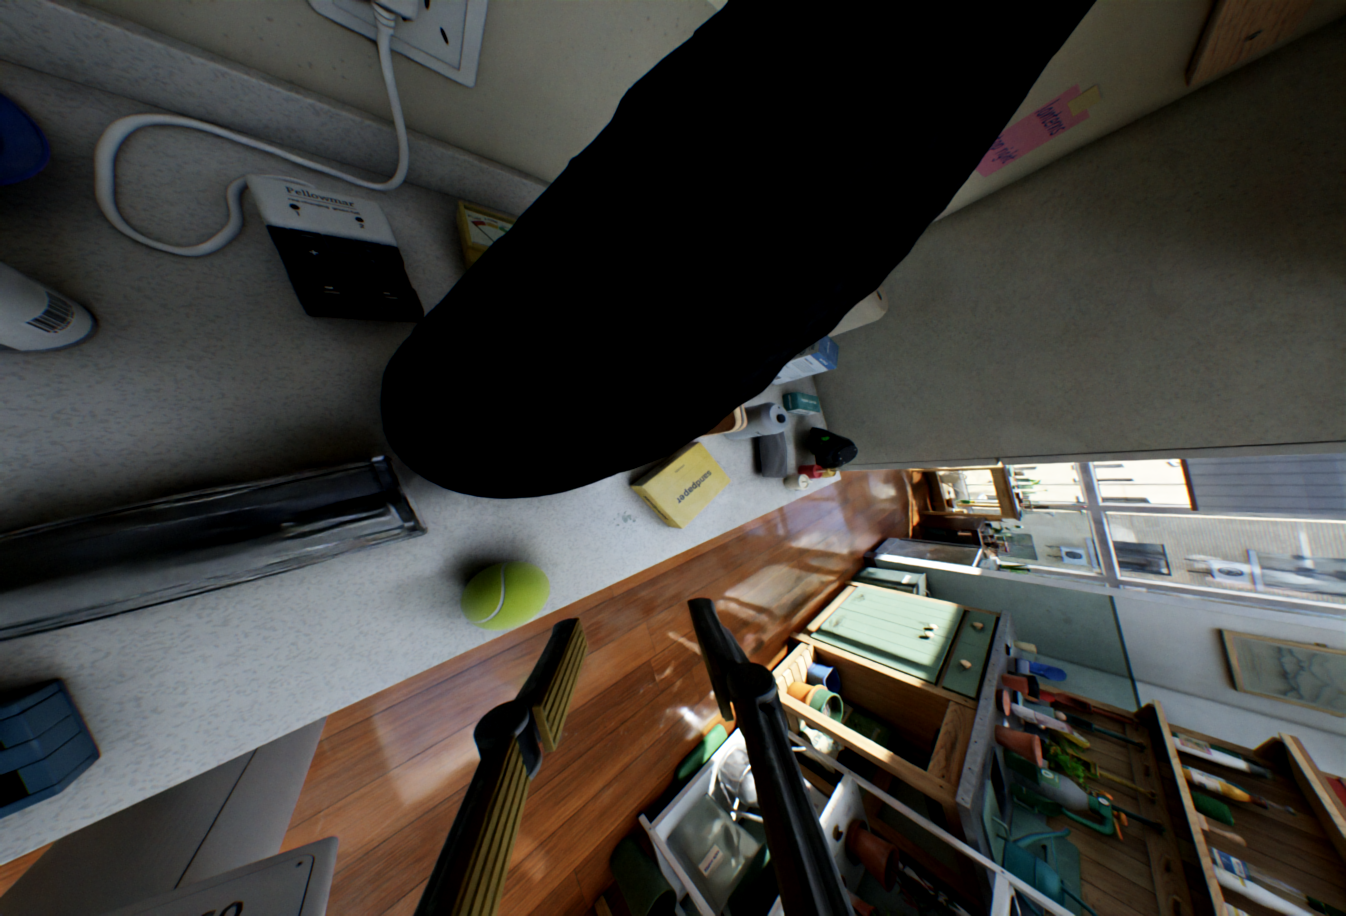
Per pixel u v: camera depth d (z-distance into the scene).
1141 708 1.478
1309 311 0.332
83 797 0.164
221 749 0.190
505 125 0.267
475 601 0.234
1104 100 0.339
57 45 0.179
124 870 0.246
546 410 0.099
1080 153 0.406
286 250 0.225
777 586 1.907
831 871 0.065
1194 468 2.755
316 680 0.217
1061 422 0.473
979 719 1.208
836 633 1.831
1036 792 1.248
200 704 0.188
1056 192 0.427
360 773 0.797
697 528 0.444
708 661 0.123
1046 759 1.340
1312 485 2.413
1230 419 0.377
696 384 0.085
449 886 0.067
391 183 0.273
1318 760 1.274
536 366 0.091
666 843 1.160
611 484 0.374
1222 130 0.341
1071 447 0.472
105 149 0.194
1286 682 1.398
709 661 0.123
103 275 0.191
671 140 0.056
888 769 1.133
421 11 0.191
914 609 1.930
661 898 1.040
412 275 0.285
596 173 0.070
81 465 0.177
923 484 3.928
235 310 0.220
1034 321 0.468
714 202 0.055
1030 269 0.459
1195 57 0.301
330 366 0.244
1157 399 0.409
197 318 0.209
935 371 0.564
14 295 0.148
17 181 0.168
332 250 0.235
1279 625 1.382
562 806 1.053
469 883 0.068
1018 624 2.024
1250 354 0.359
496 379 0.104
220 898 0.200
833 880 0.063
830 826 1.084
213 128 0.222
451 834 0.081
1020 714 1.396
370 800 0.800
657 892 0.991
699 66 0.057
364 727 0.813
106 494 0.180
